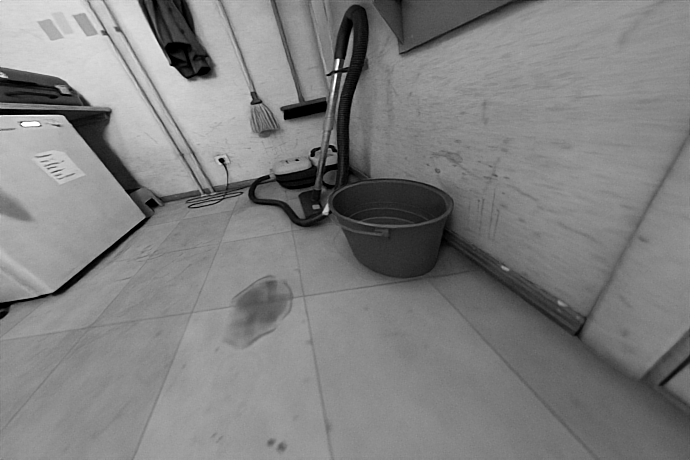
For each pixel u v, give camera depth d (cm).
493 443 25.6
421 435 27.4
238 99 120.8
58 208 78.8
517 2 26.9
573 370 30.0
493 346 34.5
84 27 104.1
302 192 107.6
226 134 130.1
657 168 21.0
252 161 138.6
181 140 127.0
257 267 64.6
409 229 39.9
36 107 83.1
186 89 118.0
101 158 136.1
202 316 51.9
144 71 113.5
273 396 34.3
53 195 78.7
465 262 50.7
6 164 68.8
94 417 36.7
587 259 29.3
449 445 26.2
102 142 131.2
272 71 114.5
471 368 32.5
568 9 23.0
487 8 29.3
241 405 34.1
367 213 66.6
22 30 104.4
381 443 27.4
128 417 35.7
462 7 32.5
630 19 19.6
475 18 31.3
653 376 26.9
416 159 60.1
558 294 34.8
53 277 70.3
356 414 30.4
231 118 125.7
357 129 96.3
